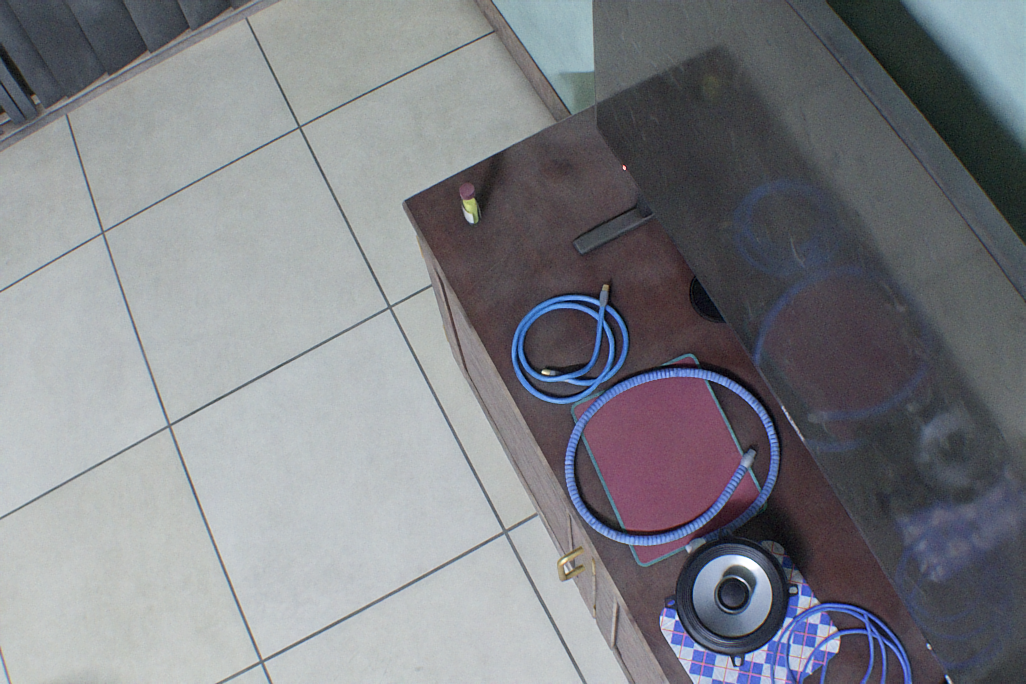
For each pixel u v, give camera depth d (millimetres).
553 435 1312
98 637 1859
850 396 1023
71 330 2146
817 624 1177
